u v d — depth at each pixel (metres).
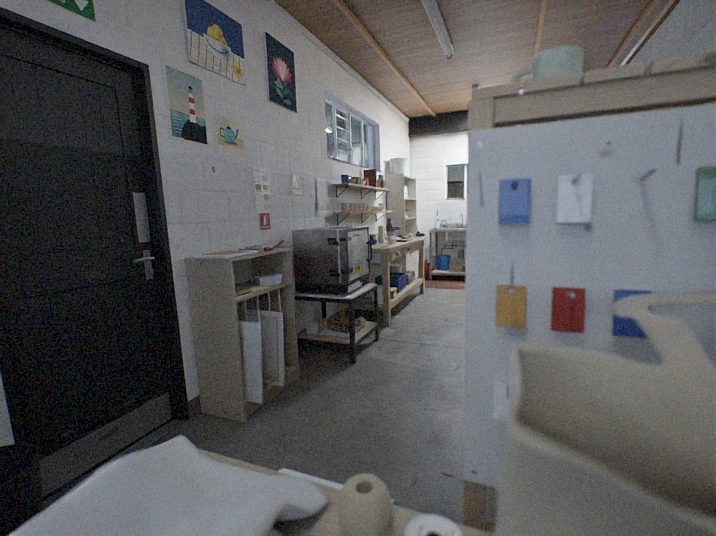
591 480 0.174
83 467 1.764
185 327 2.210
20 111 1.506
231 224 2.546
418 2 2.941
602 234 0.479
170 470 0.558
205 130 2.300
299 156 3.326
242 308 2.678
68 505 0.450
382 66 4.206
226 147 2.471
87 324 1.770
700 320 0.453
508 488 0.193
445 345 3.338
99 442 1.830
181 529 0.490
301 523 0.511
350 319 2.941
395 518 0.514
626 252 0.472
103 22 1.721
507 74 4.591
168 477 0.540
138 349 2.019
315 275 3.060
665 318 0.326
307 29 3.309
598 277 0.488
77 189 1.712
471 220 0.539
